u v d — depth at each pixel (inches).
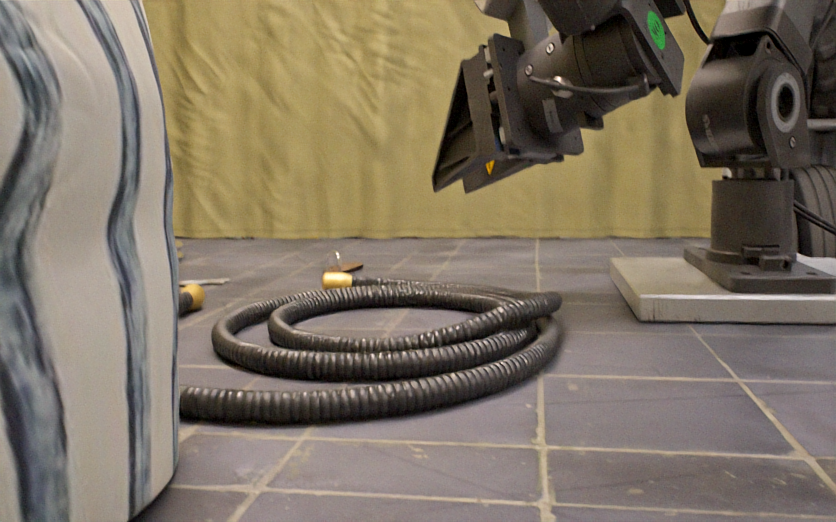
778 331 20.55
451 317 23.06
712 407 14.48
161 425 10.77
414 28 46.18
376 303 24.54
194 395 14.07
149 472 10.25
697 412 14.22
